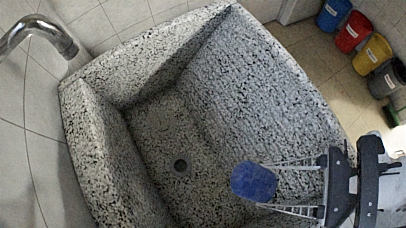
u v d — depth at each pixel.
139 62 0.464
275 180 0.264
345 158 0.219
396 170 0.158
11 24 0.199
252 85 0.461
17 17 0.222
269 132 0.446
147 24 0.836
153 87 0.605
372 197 0.138
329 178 0.226
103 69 0.405
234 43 0.477
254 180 0.239
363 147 0.169
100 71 0.404
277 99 0.422
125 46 0.395
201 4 0.898
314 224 0.264
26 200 0.143
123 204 0.285
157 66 0.522
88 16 0.597
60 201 0.215
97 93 0.447
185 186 0.542
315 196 0.372
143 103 0.636
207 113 0.562
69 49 0.162
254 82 0.456
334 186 0.208
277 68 0.411
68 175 0.276
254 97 0.456
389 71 1.025
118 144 0.431
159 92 0.650
